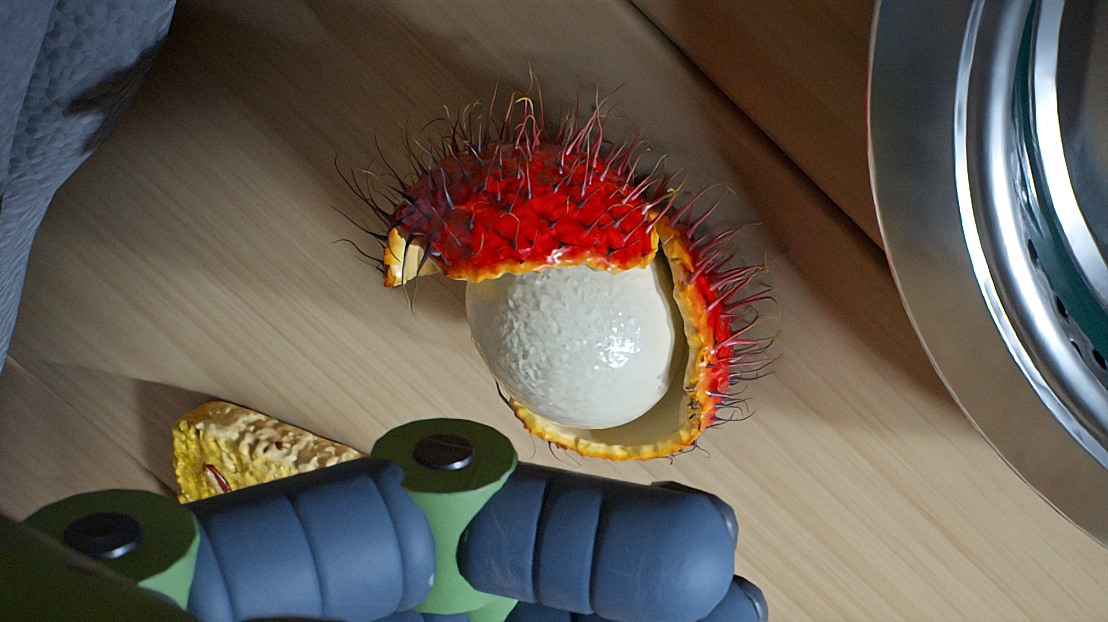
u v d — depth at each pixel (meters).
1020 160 0.172
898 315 0.199
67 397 0.292
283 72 0.215
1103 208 0.176
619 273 0.178
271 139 0.225
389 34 0.203
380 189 0.222
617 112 0.196
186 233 0.246
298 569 0.126
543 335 0.183
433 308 0.234
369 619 0.134
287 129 0.222
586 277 0.183
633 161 0.200
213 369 0.267
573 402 0.188
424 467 0.135
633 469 0.239
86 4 0.183
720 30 0.182
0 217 0.221
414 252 0.189
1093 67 0.165
